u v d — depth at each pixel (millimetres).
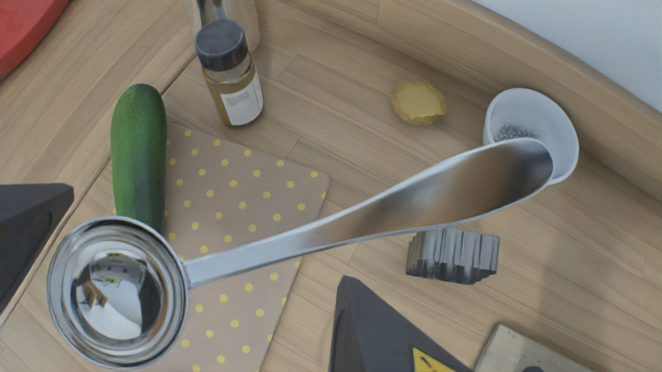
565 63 301
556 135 347
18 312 292
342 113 378
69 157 356
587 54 298
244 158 354
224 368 284
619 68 286
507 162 119
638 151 318
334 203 343
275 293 309
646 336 292
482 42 338
